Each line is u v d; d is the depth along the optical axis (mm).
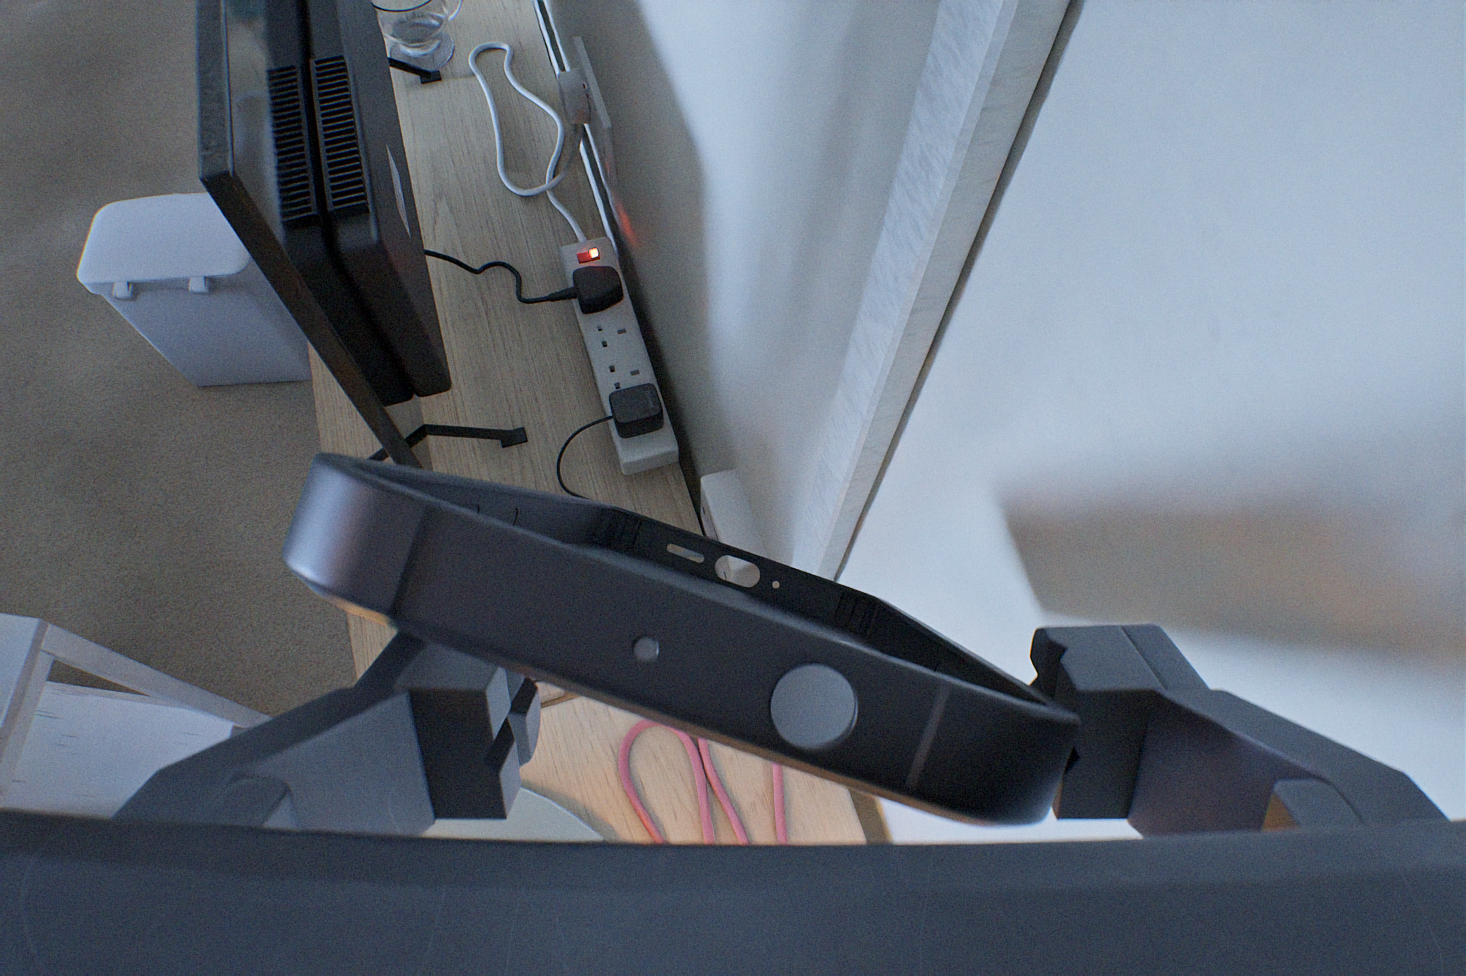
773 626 79
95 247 1162
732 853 58
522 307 1013
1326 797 71
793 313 428
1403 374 122
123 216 1187
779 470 557
